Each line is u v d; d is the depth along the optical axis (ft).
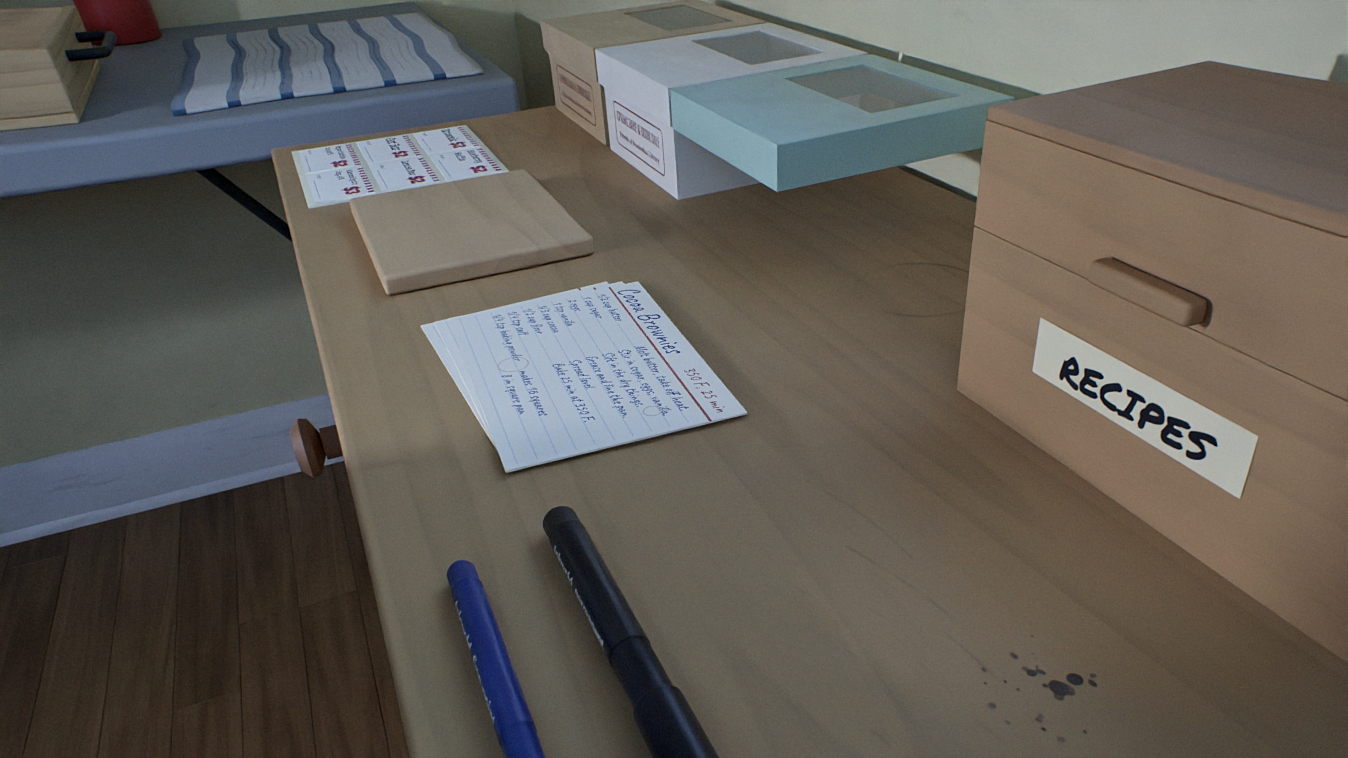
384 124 3.283
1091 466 1.150
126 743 4.174
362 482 1.265
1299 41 1.340
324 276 1.869
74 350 5.158
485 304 1.716
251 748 4.099
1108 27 1.616
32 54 3.018
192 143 3.102
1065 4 1.687
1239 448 0.951
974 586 1.023
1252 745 0.839
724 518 1.148
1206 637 0.945
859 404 1.347
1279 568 0.947
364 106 3.236
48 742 4.216
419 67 3.521
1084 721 0.869
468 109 3.360
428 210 2.037
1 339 5.013
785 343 1.517
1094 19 1.638
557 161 2.411
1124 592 1.003
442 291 1.776
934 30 2.023
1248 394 0.928
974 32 1.914
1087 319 1.095
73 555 5.309
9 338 5.024
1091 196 1.045
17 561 5.299
